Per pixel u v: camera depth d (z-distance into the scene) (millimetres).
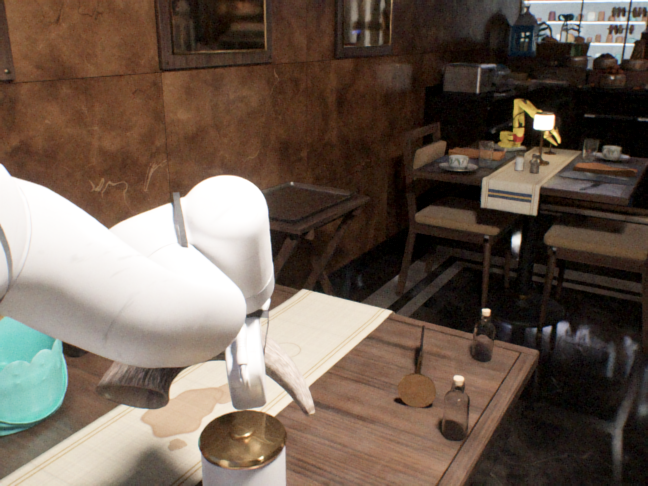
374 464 917
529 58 5292
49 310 388
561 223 3005
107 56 1912
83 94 1862
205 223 521
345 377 1145
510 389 1112
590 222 3008
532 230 3042
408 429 998
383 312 1397
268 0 2497
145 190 2137
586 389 2489
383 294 3359
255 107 2577
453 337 1298
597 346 2828
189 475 889
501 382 1134
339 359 1206
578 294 3383
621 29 5001
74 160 1874
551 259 2849
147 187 2142
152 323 416
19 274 353
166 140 2181
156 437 972
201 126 2321
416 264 3791
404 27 3647
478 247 4096
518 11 5570
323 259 2598
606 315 3137
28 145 1738
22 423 970
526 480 1983
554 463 2062
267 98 2637
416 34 3805
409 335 1304
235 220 523
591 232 2858
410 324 1353
